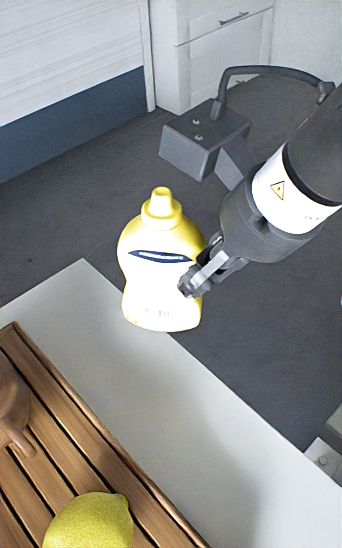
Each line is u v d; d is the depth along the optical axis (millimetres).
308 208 334
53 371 592
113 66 2307
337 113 282
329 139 291
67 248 1898
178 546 450
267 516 504
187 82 2458
